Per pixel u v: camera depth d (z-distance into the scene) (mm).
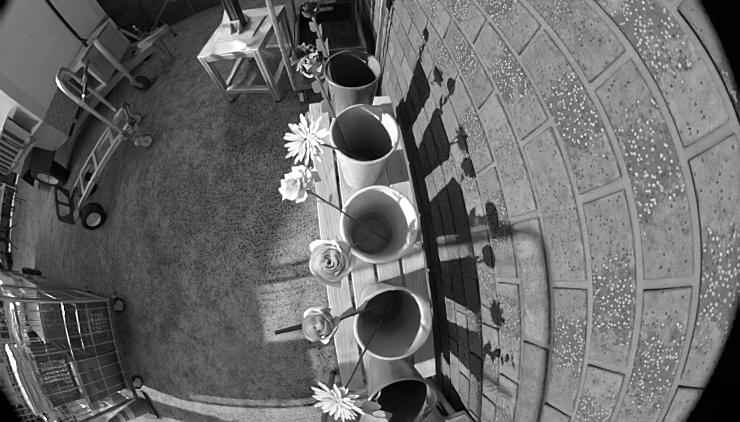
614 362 105
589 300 185
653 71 59
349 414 253
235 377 981
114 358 749
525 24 222
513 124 337
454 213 629
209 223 1203
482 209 483
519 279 358
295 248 1178
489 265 461
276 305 1103
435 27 517
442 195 701
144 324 1017
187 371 961
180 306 1073
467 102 464
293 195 340
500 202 408
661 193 82
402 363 502
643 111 89
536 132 285
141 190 1250
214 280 1124
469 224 558
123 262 1116
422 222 934
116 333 824
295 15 1348
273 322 1079
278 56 1511
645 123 91
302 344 1053
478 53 372
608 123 147
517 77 287
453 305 669
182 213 1215
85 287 944
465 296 595
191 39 1646
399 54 859
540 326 277
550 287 272
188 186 1257
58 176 1071
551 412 178
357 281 744
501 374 368
